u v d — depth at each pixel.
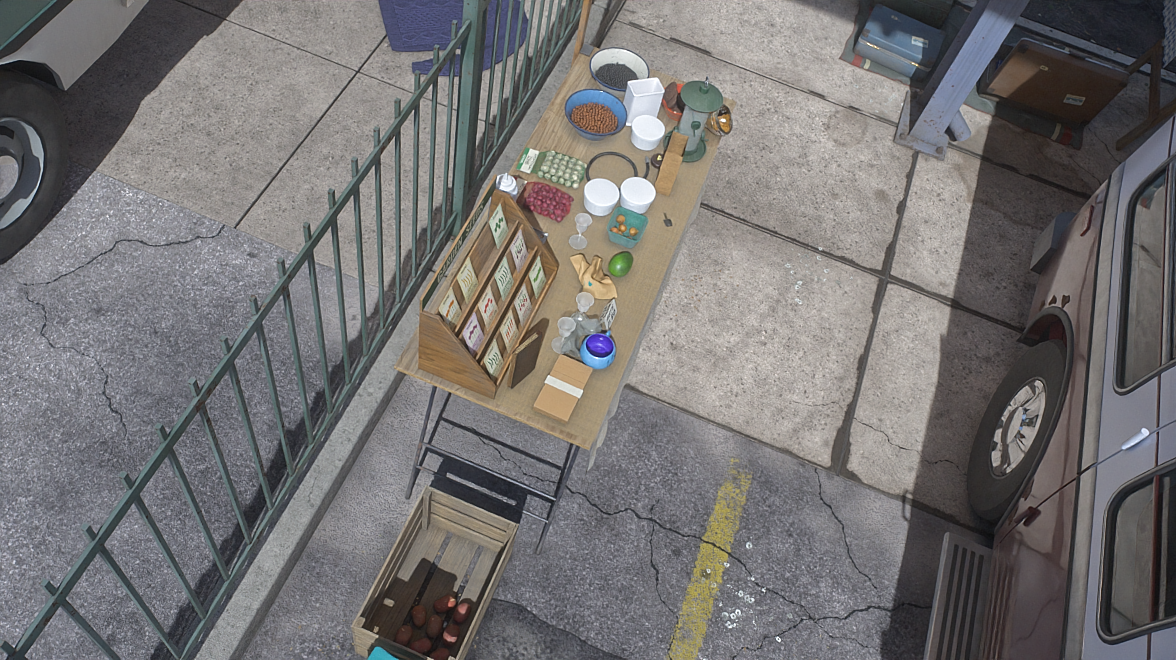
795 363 4.012
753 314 4.115
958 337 4.218
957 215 4.617
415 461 3.328
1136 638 2.280
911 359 4.115
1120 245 3.200
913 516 3.712
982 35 4.293
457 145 3.494
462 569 3.327
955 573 3.295
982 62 4.392
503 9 4.882
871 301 4.252
